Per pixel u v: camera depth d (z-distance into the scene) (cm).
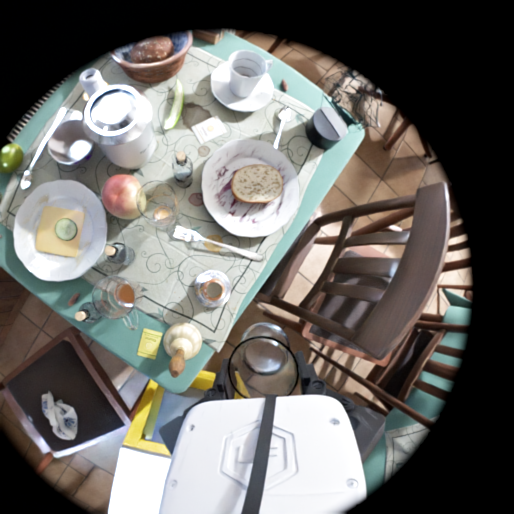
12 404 72.8
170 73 42.8
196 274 47.7
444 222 36.5
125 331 47.0
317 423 11.2
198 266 47.6
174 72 43.7
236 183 44.5
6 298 97.2
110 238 45.7
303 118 48.0
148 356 47.5
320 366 131.5
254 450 10.5
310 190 49.0
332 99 39.8
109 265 46.0
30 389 71.8
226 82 45.2
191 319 48.0
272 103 47.2
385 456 66.9
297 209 48.9
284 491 8.3
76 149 43.2
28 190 43.4
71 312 45.8
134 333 47.2
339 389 133.9
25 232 42.6
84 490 122.5
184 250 47.2
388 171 129.6
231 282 48.4
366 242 55.0
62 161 40.0
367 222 129.7
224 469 9.9
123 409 77.6
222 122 46.5
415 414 60.5
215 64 45.5
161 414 91.9
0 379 114.6
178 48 43.0
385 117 127.9
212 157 44.7
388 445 68.8
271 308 126.9
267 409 12.8
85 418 74.1
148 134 37.0
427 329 80.4
